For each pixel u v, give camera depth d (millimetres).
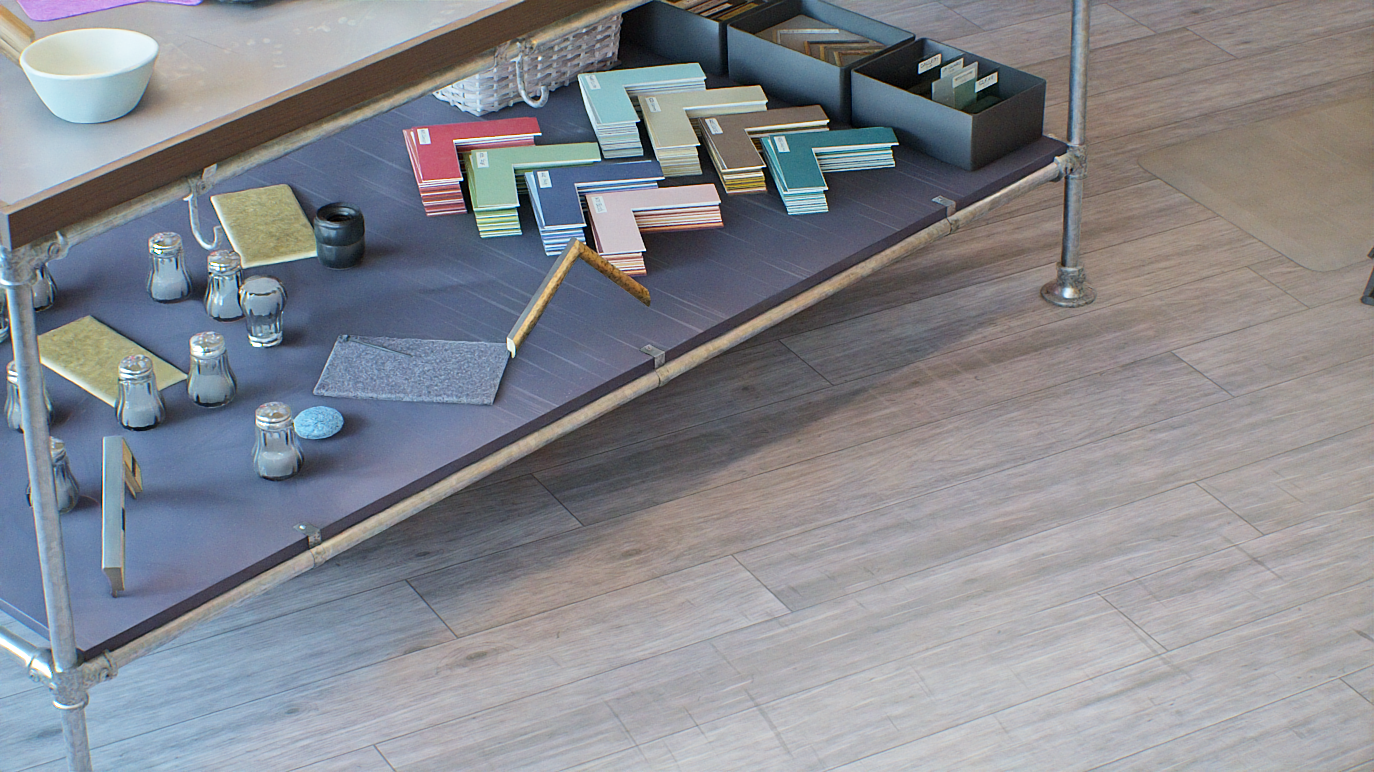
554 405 4213
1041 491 4515
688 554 4389
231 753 4008
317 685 4133
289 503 4014
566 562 4376
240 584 3892
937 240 5168
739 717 4064
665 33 5124
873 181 4760
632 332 4377
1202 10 5948
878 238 4604
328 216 4535
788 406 4725
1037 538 4411
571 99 5017
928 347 4870
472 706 4091
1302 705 4065
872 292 5021
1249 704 4069
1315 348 4853
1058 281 4987
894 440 4639
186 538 3947
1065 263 4970
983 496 4506
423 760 3993
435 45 3735
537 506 4498
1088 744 4003
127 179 3464
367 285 4502
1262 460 4577
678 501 4505
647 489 4533
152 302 4468
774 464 4587
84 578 3871
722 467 4581
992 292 5016
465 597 4305
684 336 4366
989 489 4521
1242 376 4783
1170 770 3953
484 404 4217
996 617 4248
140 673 4159
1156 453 4598
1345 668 4133
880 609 4268
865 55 4998
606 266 4358
